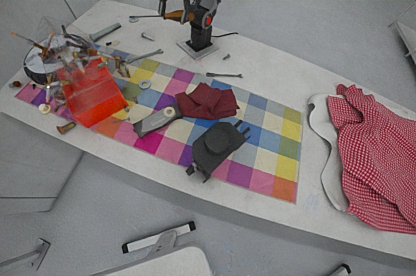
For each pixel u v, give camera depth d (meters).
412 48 2.339
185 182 0.427
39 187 0.821
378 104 0.635
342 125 0.544
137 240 0.941
